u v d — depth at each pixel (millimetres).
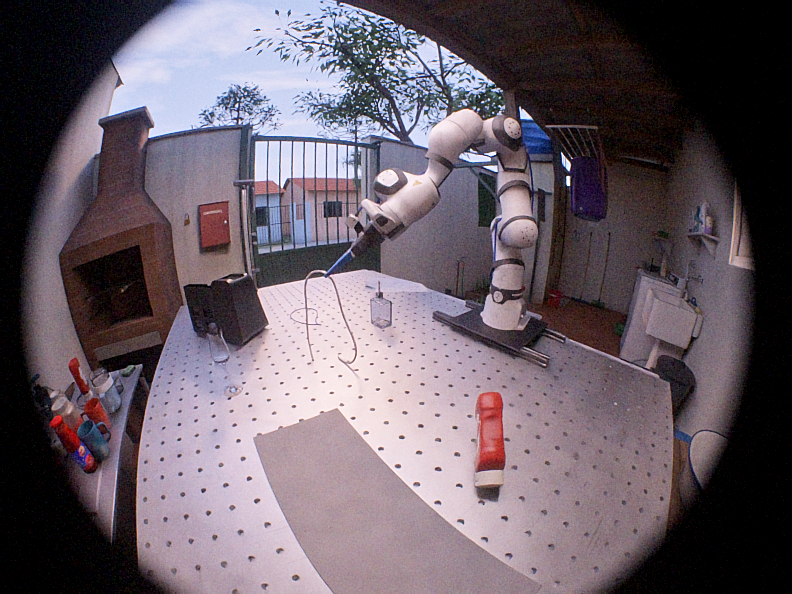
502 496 290
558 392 517
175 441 337
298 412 497
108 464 226
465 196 3113
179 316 976
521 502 269
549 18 499
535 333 762
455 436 436
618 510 168
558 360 654
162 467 262
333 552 210
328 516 270
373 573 180
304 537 227
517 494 286
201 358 659
